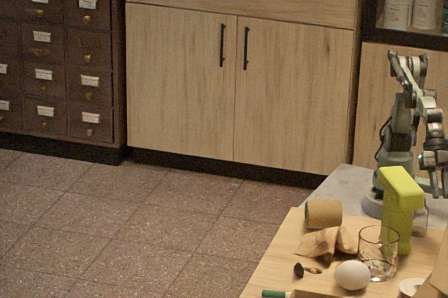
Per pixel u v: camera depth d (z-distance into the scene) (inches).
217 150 191.85
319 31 178.96
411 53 179.09
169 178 194.98
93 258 170.57
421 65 117.79
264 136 188.76
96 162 198.70
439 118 107.38
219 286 165.39
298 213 115.19
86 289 162.96
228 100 187.52
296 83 183.51
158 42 186.04
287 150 188.87
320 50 180.24
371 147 187.34
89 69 189.80
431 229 113.59
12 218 180.08
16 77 193.46
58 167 196.60
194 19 182.92
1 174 193.24
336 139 186.02
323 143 186.85
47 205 184.40
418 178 125.71
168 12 183.44
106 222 180.42
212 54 184.75
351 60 179.80
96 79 190.01
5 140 201.08
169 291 163.56
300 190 193.41
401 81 110.79
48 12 187.00
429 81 180.33
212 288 164.83
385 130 122.47
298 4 177.90
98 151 197.68
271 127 187.78
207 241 176.69
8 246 172.44
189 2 181.90
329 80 182.00
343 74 181.04
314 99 183.96
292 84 183.74
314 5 177.37
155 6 183.53
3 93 195.35
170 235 177.77
